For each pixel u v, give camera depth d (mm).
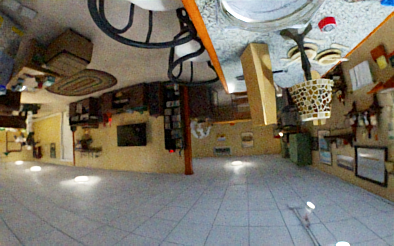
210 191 2241
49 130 5669
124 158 4126
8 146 4982
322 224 959
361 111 1214
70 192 2088
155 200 1953
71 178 3050
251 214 1390
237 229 1154
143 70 2908
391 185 884
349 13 316
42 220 1117
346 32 406
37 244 759
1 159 4620
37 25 1217
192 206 1738
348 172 1637
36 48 1461
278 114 3597
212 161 5500
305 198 1524
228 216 1409
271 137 6073
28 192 1808
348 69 1482
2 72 1133
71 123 4436
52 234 935
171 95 3544
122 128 4044
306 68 426
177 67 2911
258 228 1121
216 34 505
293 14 322
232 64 744
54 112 5369
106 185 2644
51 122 5636
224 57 673
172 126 3696
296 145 3110
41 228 978
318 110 381
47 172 3538
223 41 548
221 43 562
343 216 967
